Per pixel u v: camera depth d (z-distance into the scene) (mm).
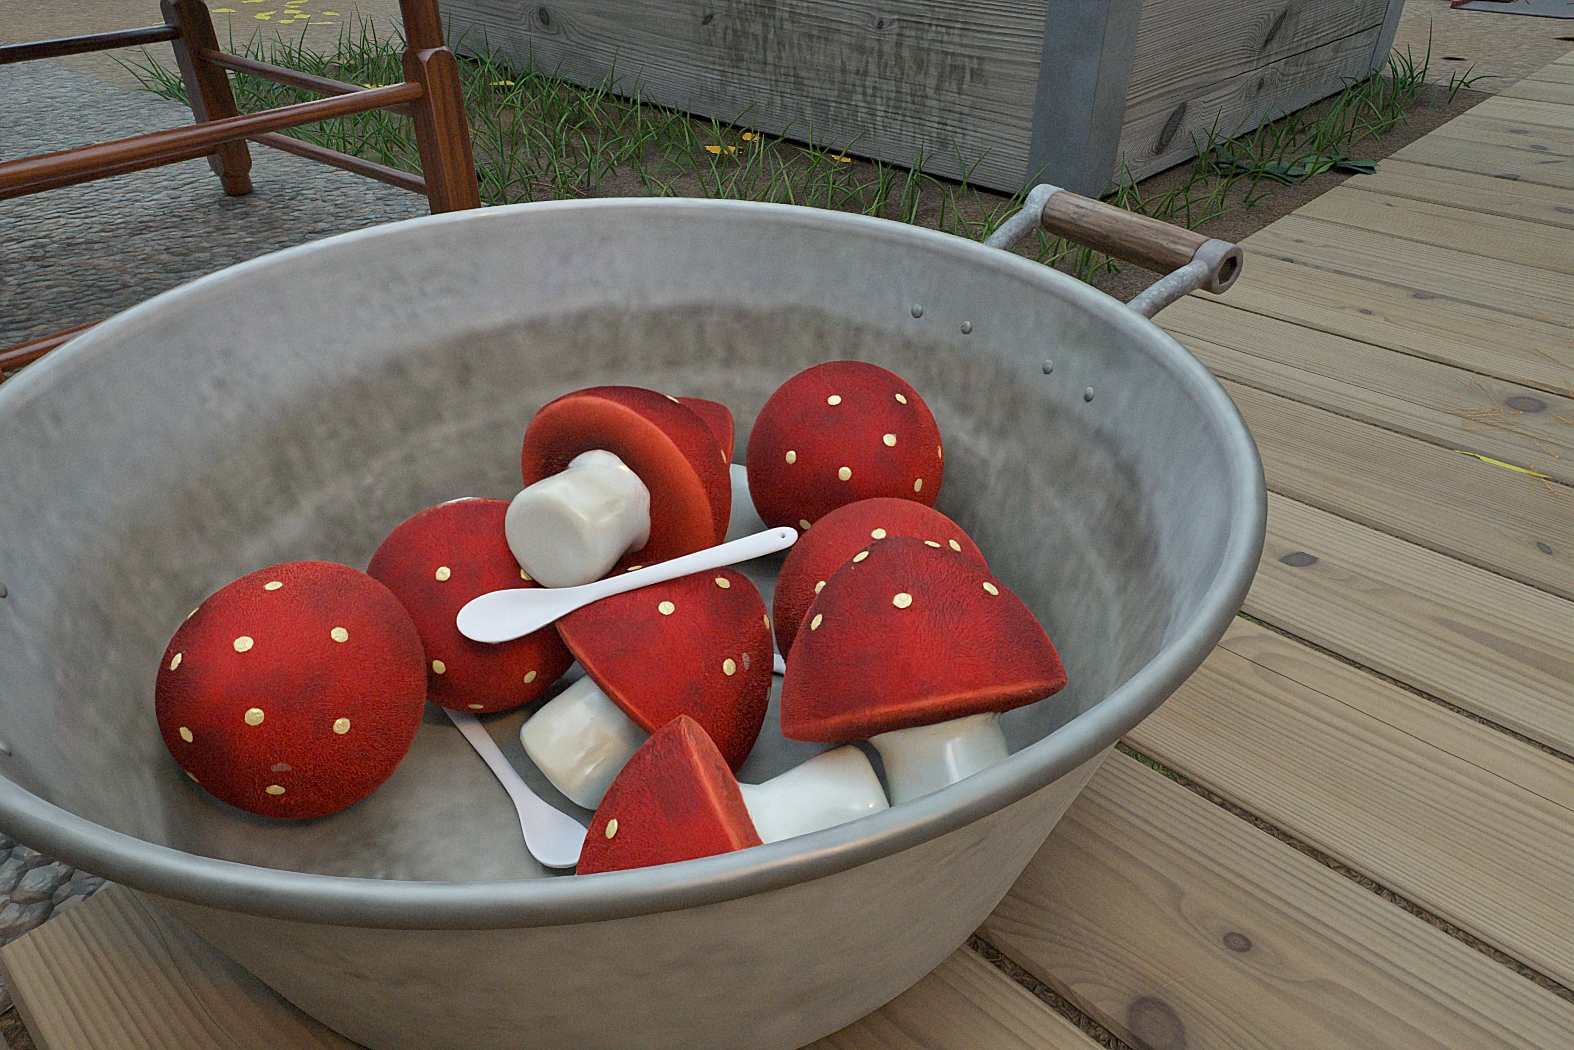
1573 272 938
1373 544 605
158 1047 369
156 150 716
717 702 410
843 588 369
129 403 452
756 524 568
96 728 380
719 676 411
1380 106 1410
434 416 574
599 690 427
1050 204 552
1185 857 430
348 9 2054
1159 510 414
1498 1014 376
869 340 572
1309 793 457
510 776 454
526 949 242
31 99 1463
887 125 1190
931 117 1147
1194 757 474
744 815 343
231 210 1092
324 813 422
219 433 490
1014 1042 367
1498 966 391
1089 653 442
